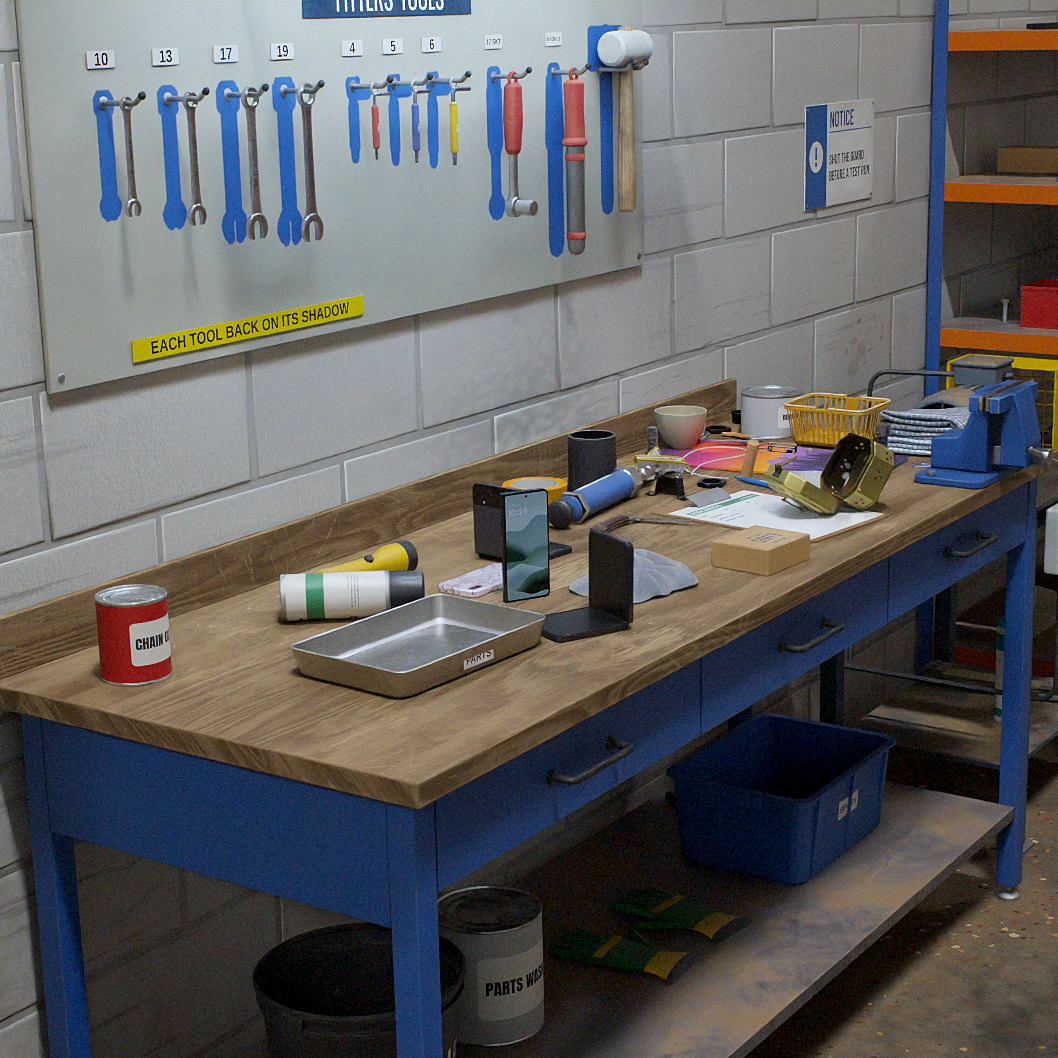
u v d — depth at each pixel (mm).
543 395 3666
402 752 2360
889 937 3905
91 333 2724
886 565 3335
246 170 2935
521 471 3599
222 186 2898
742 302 4241
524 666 2658
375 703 2529
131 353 2789
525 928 3096
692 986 3295
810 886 3658
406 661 2677
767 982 3303
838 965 3374
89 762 2608
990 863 4228
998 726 4521
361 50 3111
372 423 3265
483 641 2633
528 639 2713
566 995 3275
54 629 2721
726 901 3605
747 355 4286
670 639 2757
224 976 3125
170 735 2469
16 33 2573
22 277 2628
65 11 2620
